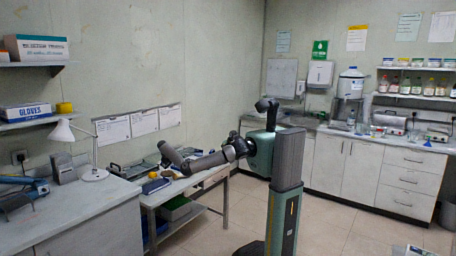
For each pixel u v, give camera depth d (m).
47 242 1.274
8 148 1.603
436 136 2.690
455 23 2.707
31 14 1.581
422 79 2.959
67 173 1.703
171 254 2.356
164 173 2.187
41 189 1.520
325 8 3.372
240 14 3.358
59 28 1.716
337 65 3.433
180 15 2.542
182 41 2.623
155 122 2.509
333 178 3.141
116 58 2.078
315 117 3.722
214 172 2.288
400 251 1.221
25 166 1.694
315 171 3.251
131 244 1.712
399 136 2.880
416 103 3.030
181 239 2.549
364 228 2.748
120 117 2.191
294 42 3.689
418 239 2.592
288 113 3.839
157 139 2.577
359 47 3.244
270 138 1.604
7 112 1.409
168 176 2.153
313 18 3.479
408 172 2.683
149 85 2.386
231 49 3.331
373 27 3.120
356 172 2.975
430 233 2.683
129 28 2.125
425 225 2.755
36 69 1.651
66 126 1.507
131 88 2.238
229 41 3.266
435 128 2.825
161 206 2.786
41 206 1.450
